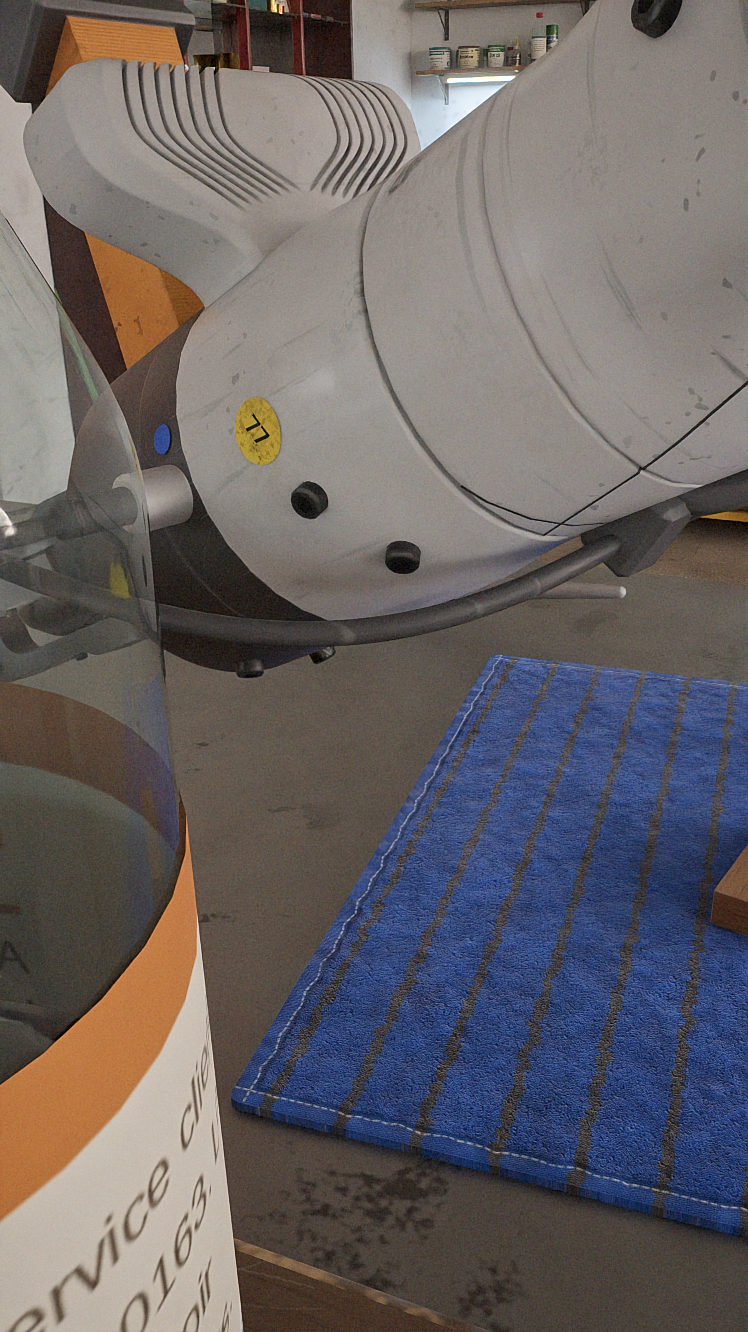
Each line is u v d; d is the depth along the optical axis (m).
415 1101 0.375
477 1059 0.391
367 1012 0.413
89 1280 0.085
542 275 0.155
